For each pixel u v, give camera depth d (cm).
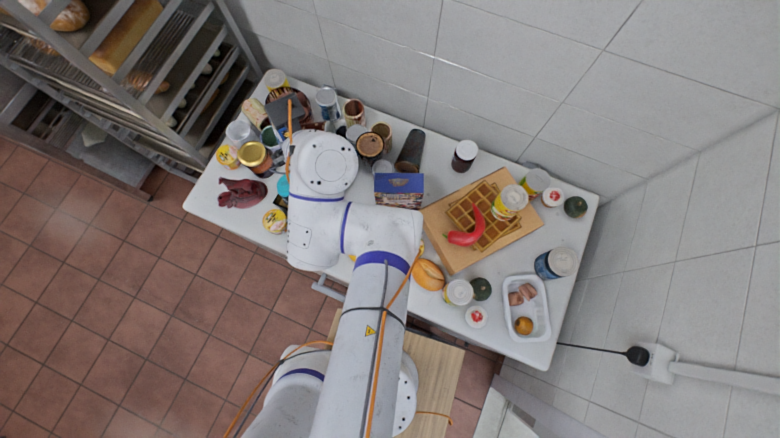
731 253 71.8
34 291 195.5
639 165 109.3
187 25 118.6
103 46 93.3
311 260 61.7
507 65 94.8
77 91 121.5
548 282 108.2
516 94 103.3
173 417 178.0
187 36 104.1
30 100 151.6
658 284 89.0
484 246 99.3
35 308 193.1
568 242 111.5
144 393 181.1
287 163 59.9
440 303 106.9
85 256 200.5
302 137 58.2
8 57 114.2
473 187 107.3
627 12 69.9
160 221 205.7
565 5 73.8
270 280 195.9
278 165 70.7
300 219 59.9
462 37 92.5
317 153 53.3
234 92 132.9
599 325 106.8
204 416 177.9
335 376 42.3
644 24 70.7
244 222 114.3
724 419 59.7
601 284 115.2
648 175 111.8
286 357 81.8
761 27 62.9
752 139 78.7
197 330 189.1
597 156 113.7
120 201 209.2
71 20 80.7
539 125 111.6
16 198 210.4
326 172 54.8
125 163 198.2
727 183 80.5
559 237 112.0
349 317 47.9
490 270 109.4
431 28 94.1
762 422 54.0
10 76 125.5
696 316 73.8
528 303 106.5
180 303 193.0
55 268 198.9
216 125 140.5
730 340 64.4
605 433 85.6
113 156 199.5
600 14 72.5
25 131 144.0
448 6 85.7
